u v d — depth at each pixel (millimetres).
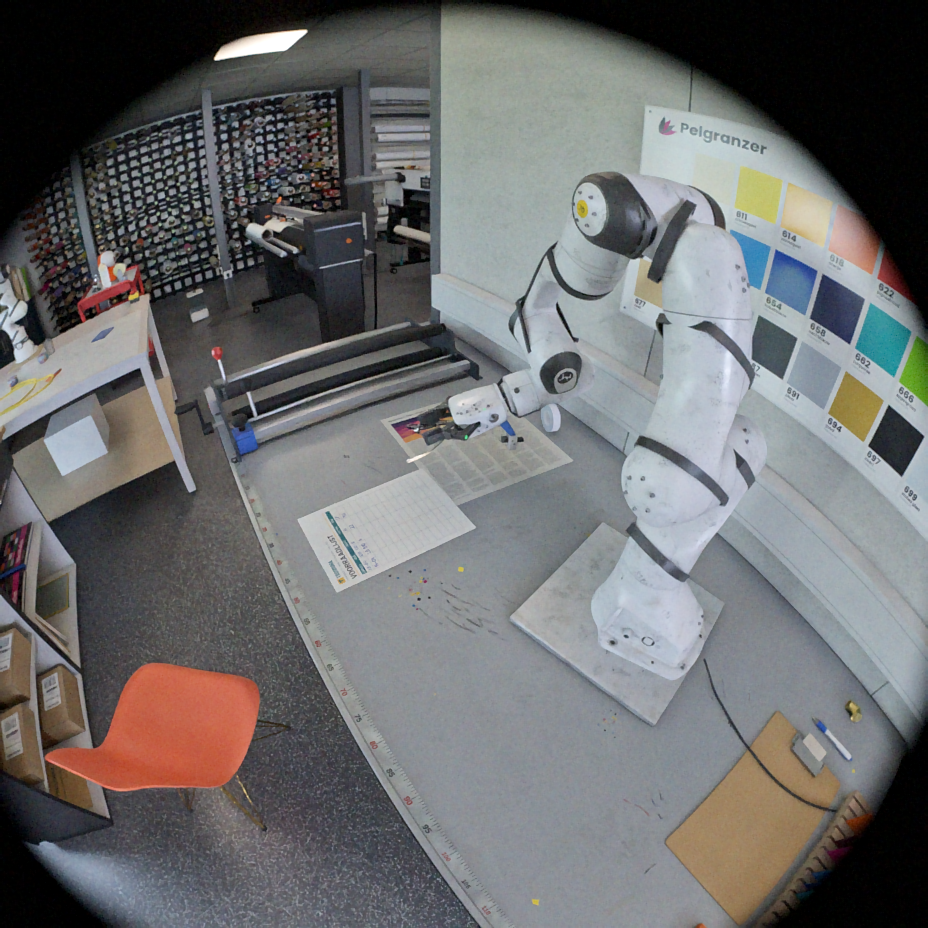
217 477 2402
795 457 675
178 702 1103
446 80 907
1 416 1443
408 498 978
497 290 1249
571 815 547
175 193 4131
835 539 606
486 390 912
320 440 1122
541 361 785
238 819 1229
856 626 583
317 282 2744
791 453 681
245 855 1140
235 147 3804
